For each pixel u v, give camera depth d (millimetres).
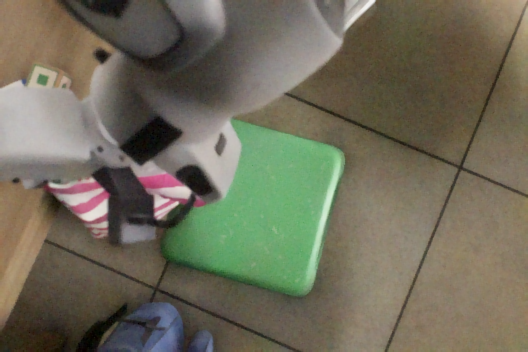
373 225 1163
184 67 324
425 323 1147
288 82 330
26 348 1005
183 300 1150
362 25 1196
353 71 1188
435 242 1160
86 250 1157
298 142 906
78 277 1153
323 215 898
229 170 423
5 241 605
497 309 1150
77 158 382
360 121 1180
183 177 401
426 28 1196
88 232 1160
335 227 1162
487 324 1148
